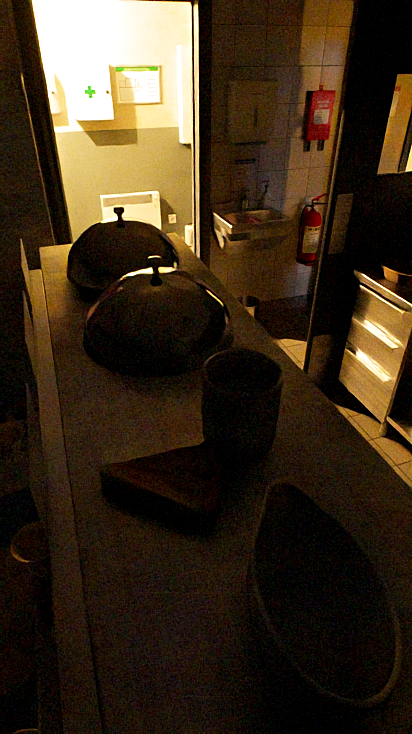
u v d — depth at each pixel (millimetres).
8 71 1805
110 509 449
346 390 2889
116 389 611
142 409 576
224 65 2685
